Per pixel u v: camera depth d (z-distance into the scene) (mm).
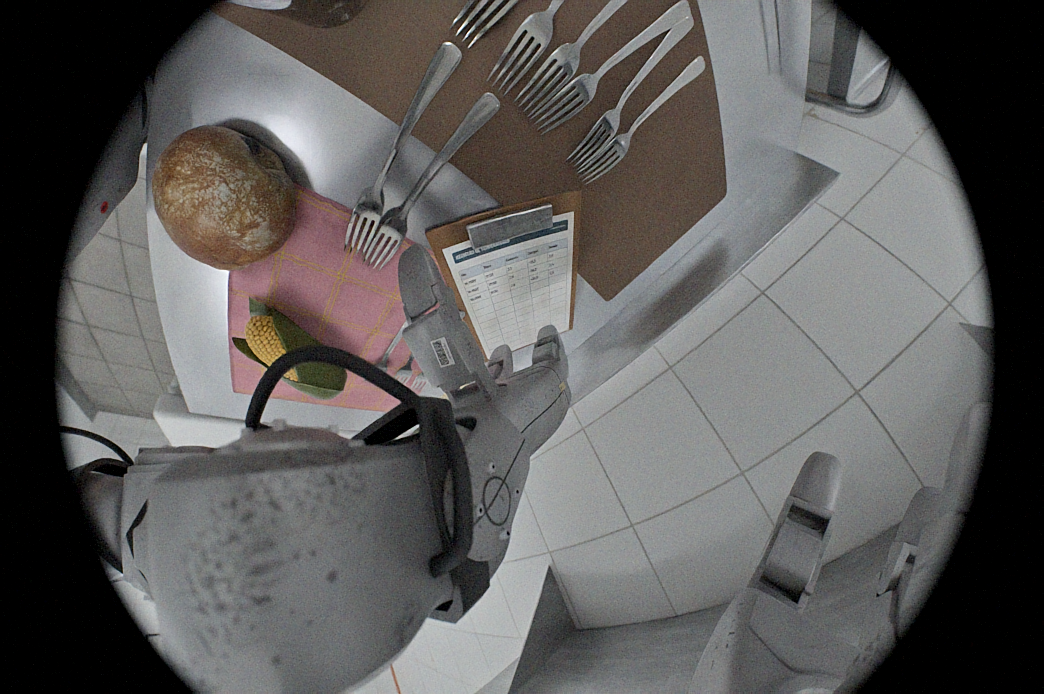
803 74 143
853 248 208
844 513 171
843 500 176
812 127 238
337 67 87
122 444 620
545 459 510
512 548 506
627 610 315
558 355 196
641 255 342
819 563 56
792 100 175
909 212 143
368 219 168
